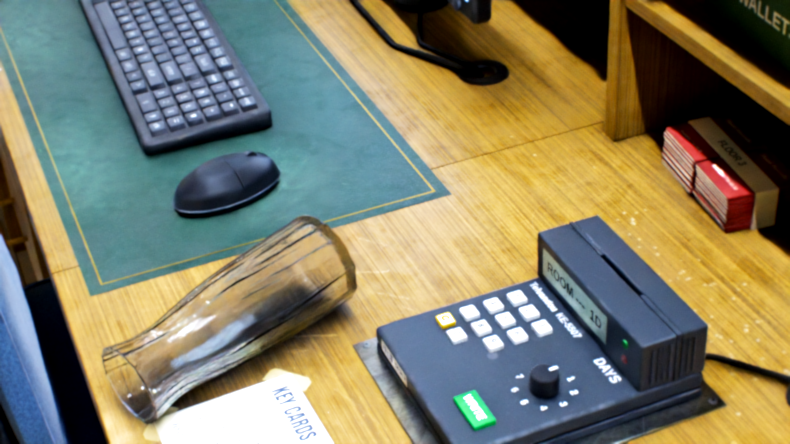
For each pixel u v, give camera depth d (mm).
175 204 1240
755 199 1152
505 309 1055
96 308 1134
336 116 1378
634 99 1286
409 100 1397
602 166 1270
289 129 1362
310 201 1250
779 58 1079
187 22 1528
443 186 1257
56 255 1202
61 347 1568
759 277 1114
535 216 1208
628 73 1267
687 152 1211
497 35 1508
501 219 1207
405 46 1481
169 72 1434
